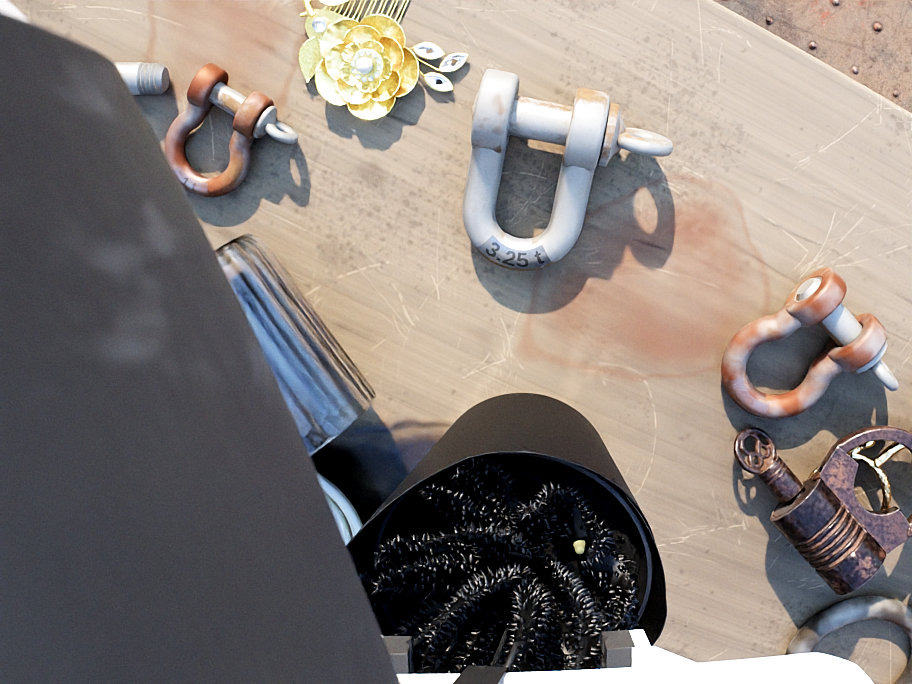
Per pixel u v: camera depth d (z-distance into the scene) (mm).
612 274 425
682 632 471
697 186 421
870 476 465
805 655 232
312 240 404
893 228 437
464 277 416
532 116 377
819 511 421
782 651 482
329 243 405
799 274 436
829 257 436
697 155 418
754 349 427
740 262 431
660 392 440
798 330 442
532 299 423
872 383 453
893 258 441
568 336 429
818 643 484
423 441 430
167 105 382
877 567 419
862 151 427
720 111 415
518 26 396
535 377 431
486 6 392
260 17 380
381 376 421
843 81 419
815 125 422
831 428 456
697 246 427
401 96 388
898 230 438
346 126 395
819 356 435
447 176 406
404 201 406
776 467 434
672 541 458
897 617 471
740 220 427
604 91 407
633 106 410
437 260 413
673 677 217
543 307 424
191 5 374
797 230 432
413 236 410
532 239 406
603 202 417
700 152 418
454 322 420
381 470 431
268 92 387
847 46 1277
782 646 481
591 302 426
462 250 414
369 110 390
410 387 424
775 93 416
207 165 390
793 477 436
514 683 210
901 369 454
